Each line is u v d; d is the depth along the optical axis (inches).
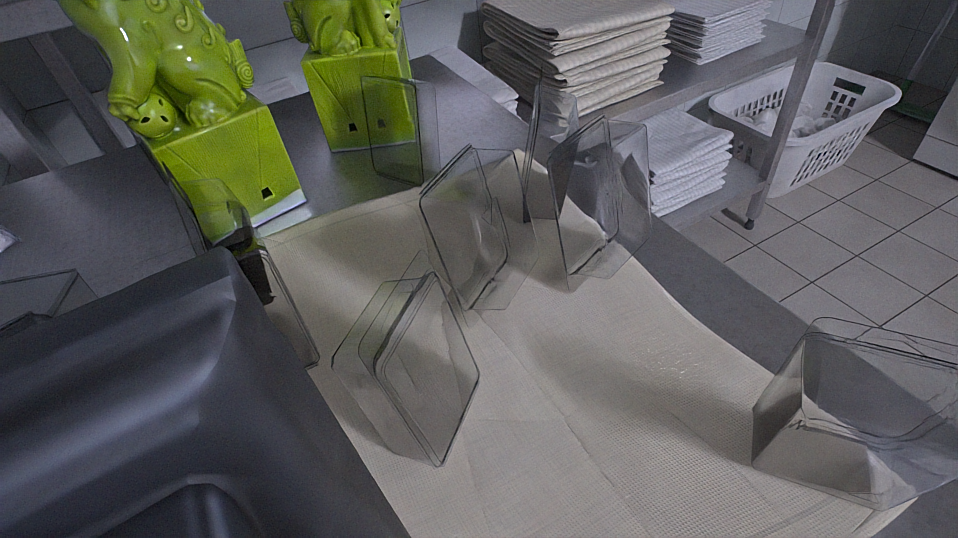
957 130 66.09
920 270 58.28
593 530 10.11
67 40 36.16
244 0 39.88
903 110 79.86
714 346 12.90
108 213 20.35
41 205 21.32
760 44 49.16
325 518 3.78
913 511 9.79
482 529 10.34
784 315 13.41
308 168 21.28
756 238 64.74
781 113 55.18
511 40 44.48
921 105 82.96
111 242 18.90
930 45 76.61
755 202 63.03
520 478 11.00
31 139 24.49
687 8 47.70
